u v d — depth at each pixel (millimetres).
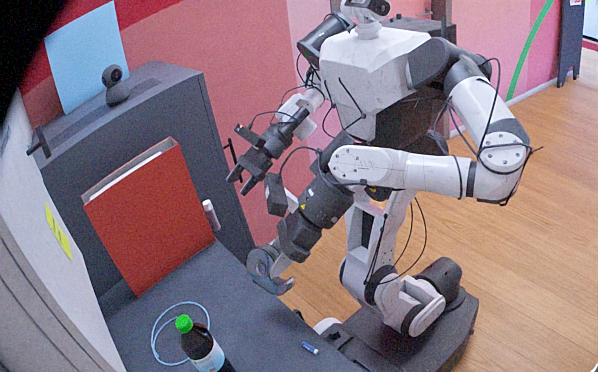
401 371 1570
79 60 810
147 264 870
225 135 1694
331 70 882
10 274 191
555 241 2384
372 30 823
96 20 782
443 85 836
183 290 907
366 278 1240
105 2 863
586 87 4206
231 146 1131
